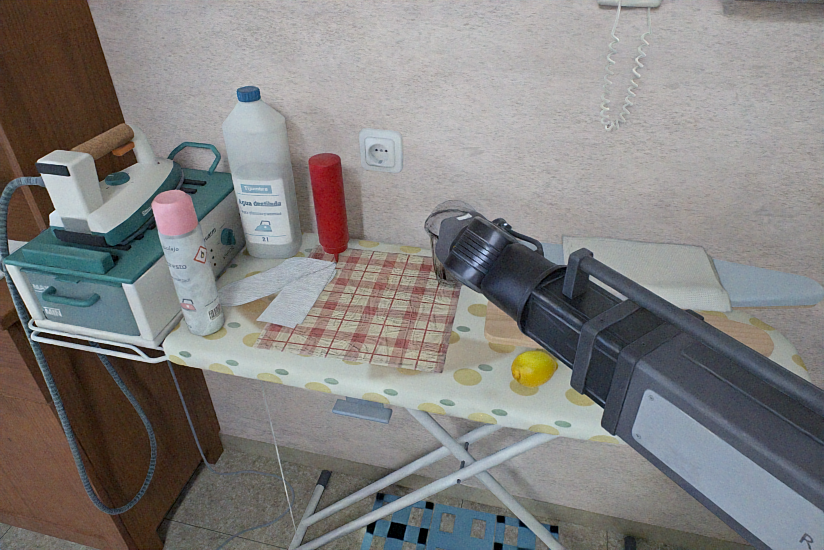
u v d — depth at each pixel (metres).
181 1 1.025
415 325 0.951
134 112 1.184
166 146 1.214
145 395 1.393
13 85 0.946
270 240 1.082
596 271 0.519
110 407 1.279
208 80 1.101
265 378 0.892
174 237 0.823
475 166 1.069
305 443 1.710
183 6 1.029
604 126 0.971
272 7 0.992
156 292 0.919
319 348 0.907
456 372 0.866
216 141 1.176
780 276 0.849
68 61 1.044
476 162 1.064
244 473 1.751
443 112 1.025
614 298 0.554
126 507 1.331
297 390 1.576
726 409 0.422
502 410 0.812
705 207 1.008
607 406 0.507
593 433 0.794
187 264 0.851
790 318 1.091
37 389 1.089
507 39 0.929
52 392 1.067
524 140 1.018
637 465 1.421
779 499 0.397
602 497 1.522
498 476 1.578
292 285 1.030
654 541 1.572
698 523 1.489
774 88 0.877
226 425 1.756
